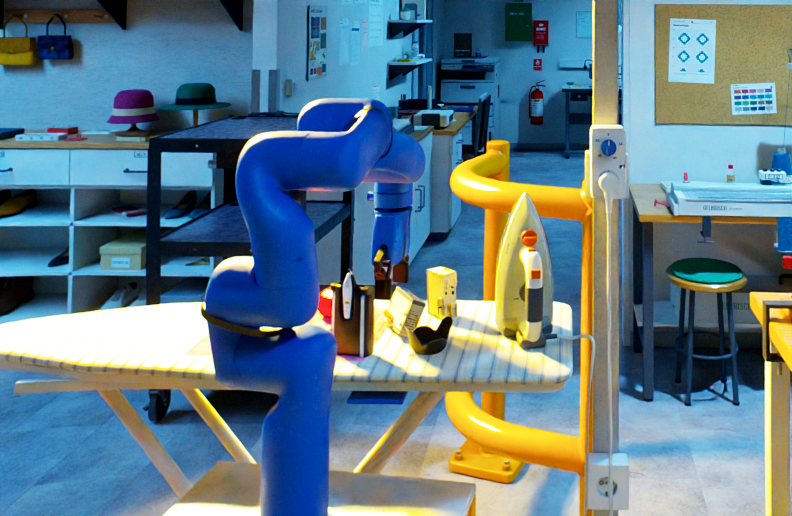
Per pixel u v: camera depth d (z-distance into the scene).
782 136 3.558
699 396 3.080
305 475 1.107
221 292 1.091
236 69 3.996
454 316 1.592
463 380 1.349
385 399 1.369
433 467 2.582
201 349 1.445
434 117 5.264
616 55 1.510
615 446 1.495
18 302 3.802
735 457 2.650
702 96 3.556
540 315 1.434
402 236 1.529
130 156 3.592
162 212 3.799
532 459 2.017
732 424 2.867
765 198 3.005
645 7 3.582
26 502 2.494
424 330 1.483
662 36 3.566
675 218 2.994
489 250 2.613
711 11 3.564
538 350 1.447
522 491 2.453
